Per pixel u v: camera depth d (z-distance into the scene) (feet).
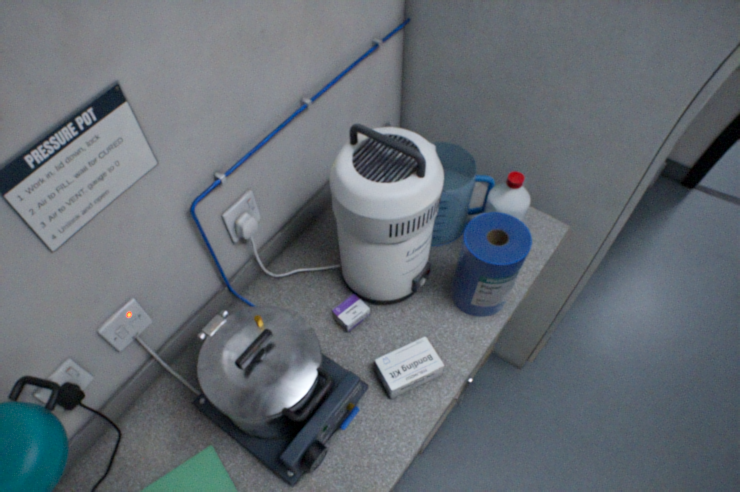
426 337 3.475
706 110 6.861
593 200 3.791
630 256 7.183
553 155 3.726
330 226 4.028
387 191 2.680
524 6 3.006
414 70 3.959
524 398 6.241
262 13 2.533
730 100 6.655
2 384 2.418
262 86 2.840
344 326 3.512
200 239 3.112
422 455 5.976
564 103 3.341
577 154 3.581
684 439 5.828
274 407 2.656
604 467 5.750
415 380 3.166
